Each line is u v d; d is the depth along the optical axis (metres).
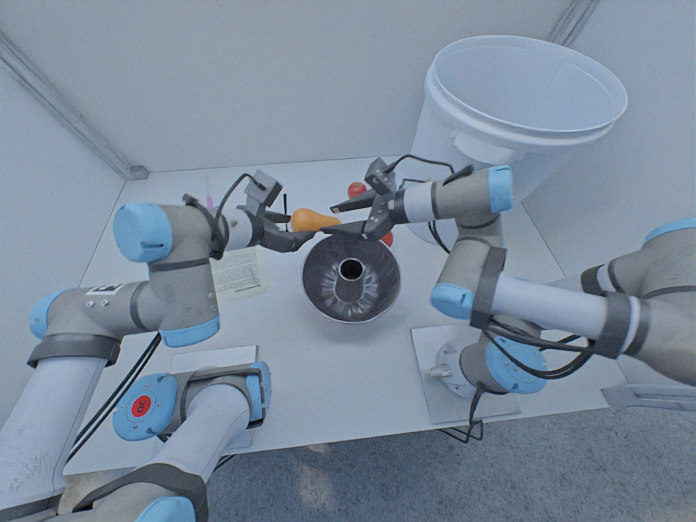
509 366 0.379
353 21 0.572
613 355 0.237
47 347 0.224
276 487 1.057
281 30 0.573
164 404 0.355
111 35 0.551
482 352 0.419
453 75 0.578
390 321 0.631
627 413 1.187
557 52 0.511
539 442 1.132
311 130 0.809
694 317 0.209
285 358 0.588
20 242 0.557
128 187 0.858
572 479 1.069
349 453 1.113
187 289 0.257
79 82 0.625
